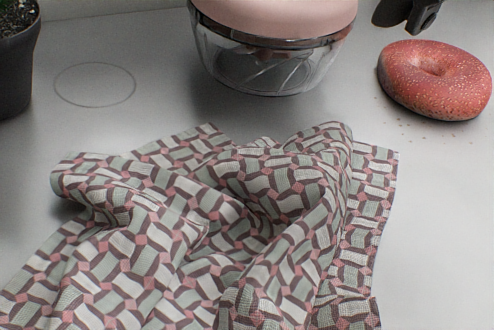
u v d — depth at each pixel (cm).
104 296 34.0
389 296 38.4
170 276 35.4
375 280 39.2
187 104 50.1
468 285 39.7
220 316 35.1
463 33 63.1
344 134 46.6
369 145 48.4
